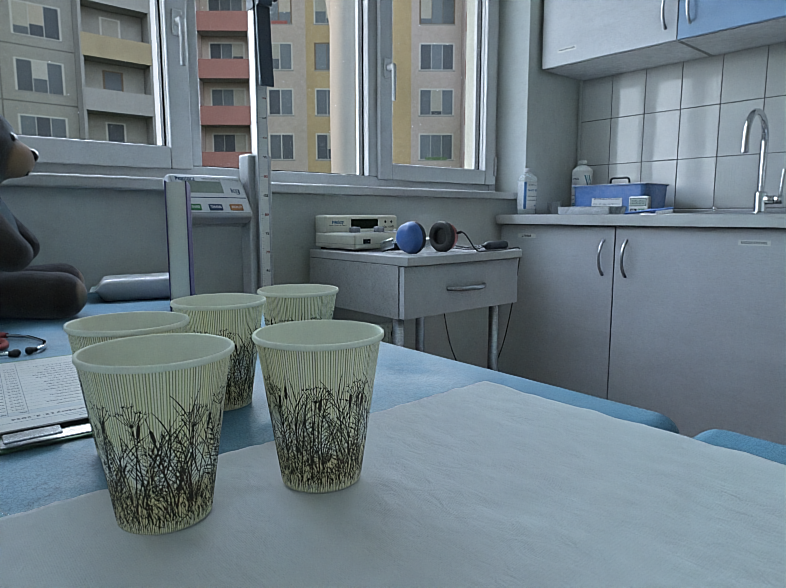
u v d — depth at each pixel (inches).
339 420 14.35
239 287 65.79
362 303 61.59
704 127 90.04
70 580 11.31
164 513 12.71
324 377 13.91
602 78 101.93
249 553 12.17
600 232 80.78
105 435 12.31
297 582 11.21
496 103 100.84
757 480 15.54
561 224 86.29
